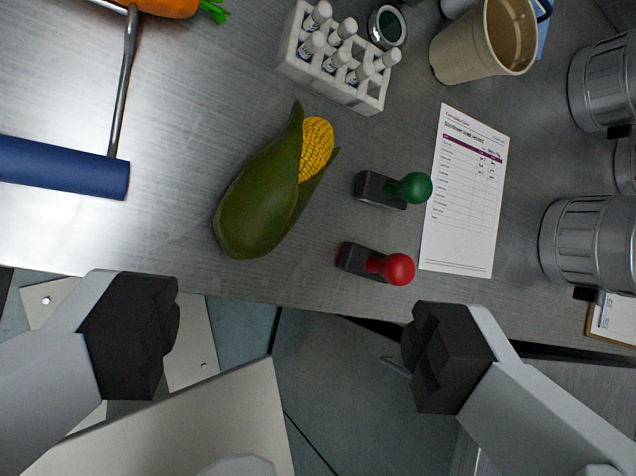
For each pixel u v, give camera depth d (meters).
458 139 0.438
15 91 0.218
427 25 0.401
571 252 0.507
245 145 0.296
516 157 0.507
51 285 0.933
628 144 0.662
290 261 0.324
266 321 1.277
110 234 0.248
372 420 0.712
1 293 0.888
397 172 0.388
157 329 0.060
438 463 0.568
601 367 0.694
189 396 0.375
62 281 0.945
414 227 0.405
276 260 0.316
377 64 0.329
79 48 0.234
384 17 0.354
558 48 0.554
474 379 0.064
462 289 0.456
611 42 0.530
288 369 1.045
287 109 0.315
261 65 0.301
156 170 0.262
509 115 0.493
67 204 0.235
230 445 0.401
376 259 0.338
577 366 0.639
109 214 0.247
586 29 0.599
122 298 0.058
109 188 0.225
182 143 0.270
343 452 0.760
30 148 0.203
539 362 0.567
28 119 0.222
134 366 0.056
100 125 0.242
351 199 0.357
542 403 0.054
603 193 0.662
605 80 0.525
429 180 0.315
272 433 0.428
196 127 0.275
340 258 0.344
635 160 0.676
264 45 0.301
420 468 0.593
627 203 0.474
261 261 0.309
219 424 0.393
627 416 0.778
